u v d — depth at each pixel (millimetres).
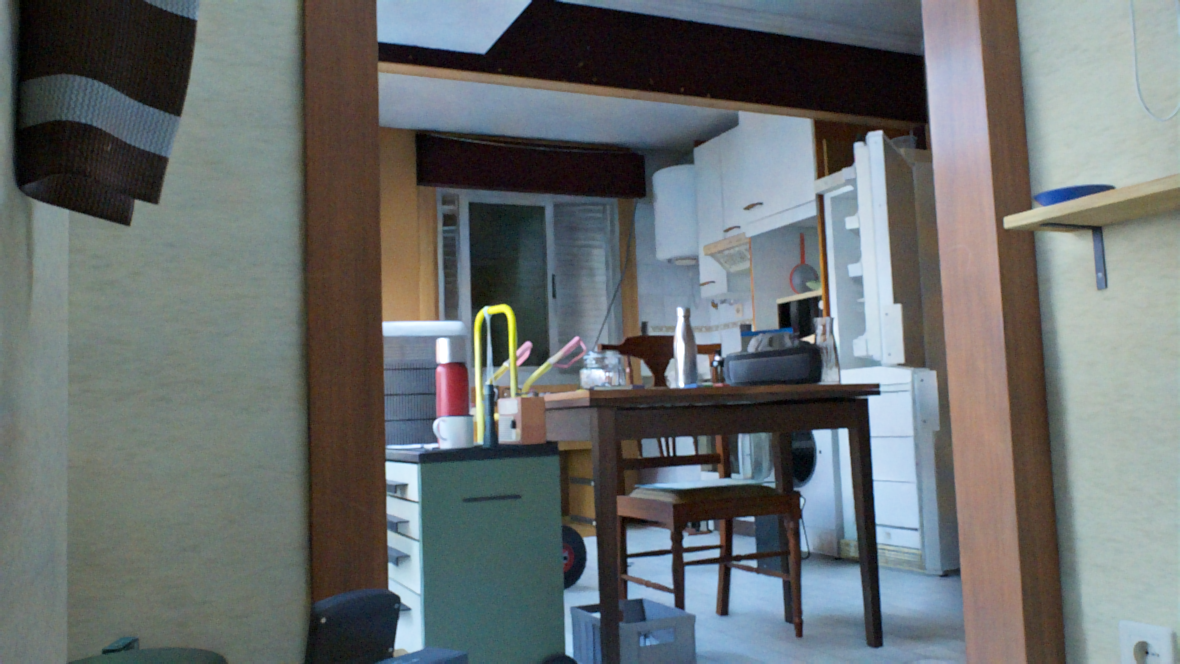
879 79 4667
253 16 1099
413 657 721
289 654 1053
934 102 1636
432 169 5814
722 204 5805
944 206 1616
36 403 713
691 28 4259
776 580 3977
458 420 2375
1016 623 1481
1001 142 1539
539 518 2386
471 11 3447
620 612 3151
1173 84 1344
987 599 1532
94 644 979
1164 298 1357
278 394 1073
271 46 1104
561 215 6406
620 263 6372
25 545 646
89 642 977
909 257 3762
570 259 6402
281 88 1105
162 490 1017
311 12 1114
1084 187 1360
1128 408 1408
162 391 1026
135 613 996
